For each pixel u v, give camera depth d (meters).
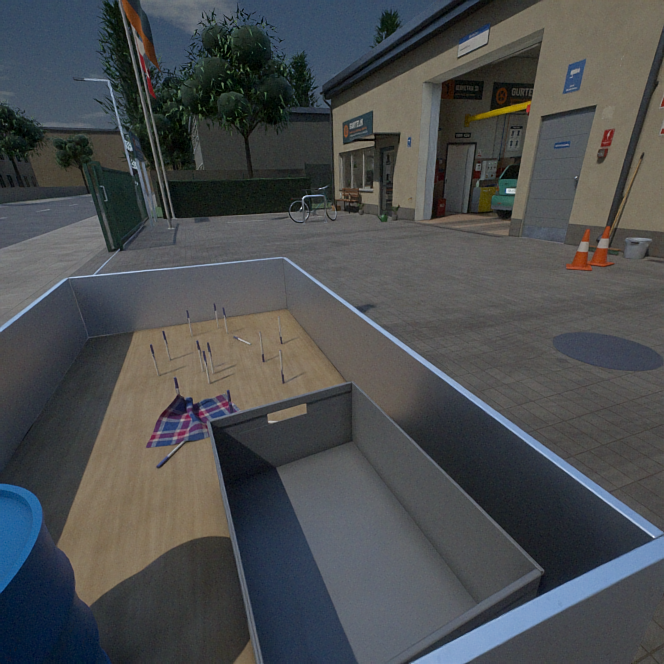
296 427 1.006
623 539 0.497
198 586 0.743
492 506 0.737
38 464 1.086
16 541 0.451
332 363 1.597
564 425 1.897
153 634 0.671
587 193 6.018
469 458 0.780
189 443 1.143
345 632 0.655
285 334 1.927
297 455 1.043
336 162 15.419
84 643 0.525
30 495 0.500
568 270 4.805
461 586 0.721
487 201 11.927
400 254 6.203
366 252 6.473
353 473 0.996
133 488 0.985
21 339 1.295
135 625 0.685
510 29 6.870
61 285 1.736
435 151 10.247
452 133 11.072
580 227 6.204
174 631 0.673
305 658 0.623
